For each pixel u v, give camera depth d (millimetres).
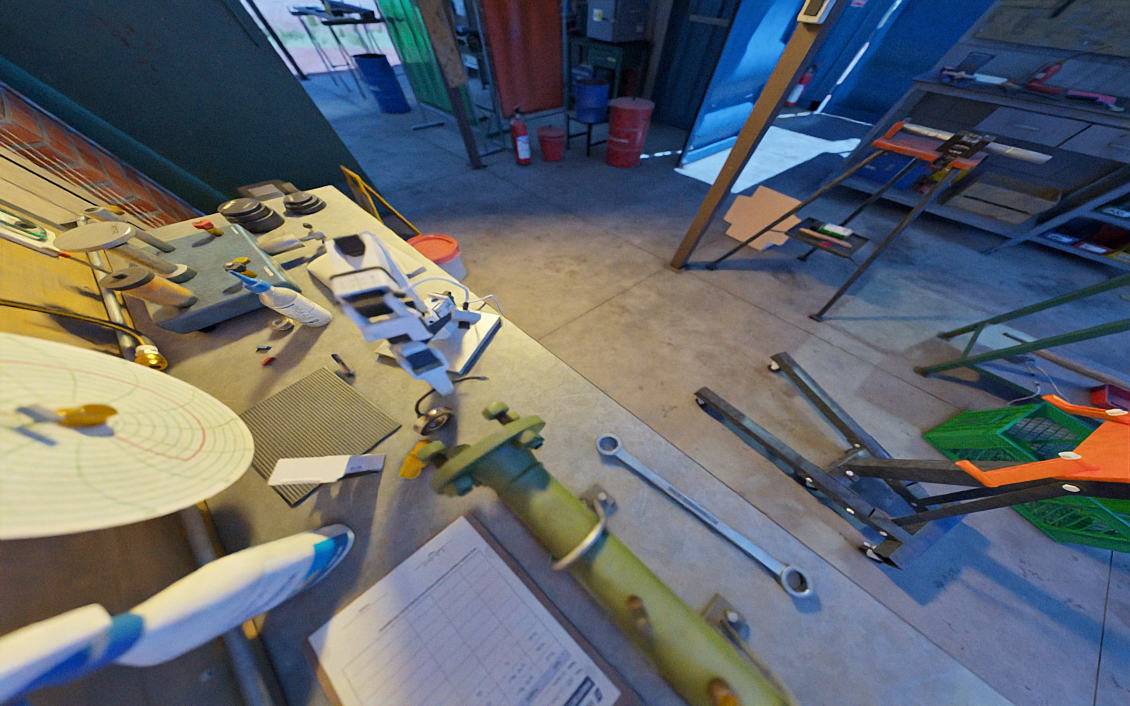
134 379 302
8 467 185
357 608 314
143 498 224
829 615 326
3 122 861
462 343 511
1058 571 1016
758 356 1516
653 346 1532
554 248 1995
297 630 306
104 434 240
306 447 410
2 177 637
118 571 266
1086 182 1938
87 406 234
